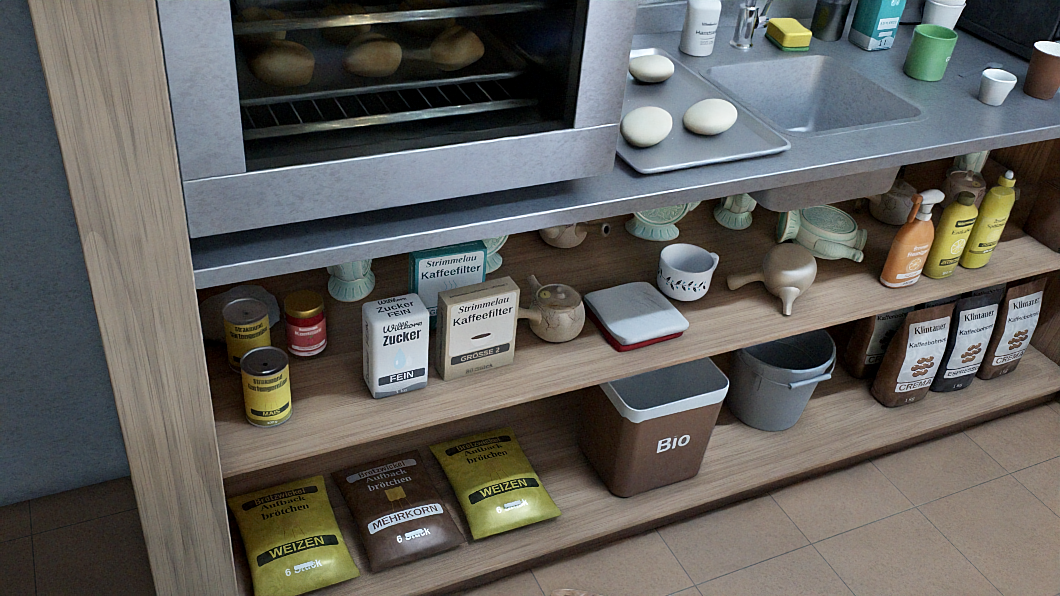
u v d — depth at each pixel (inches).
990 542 85.29
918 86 75.19
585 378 68.76
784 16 84.65
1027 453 95.08
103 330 38.37
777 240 85.31
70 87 32.72
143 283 37.96
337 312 72.51
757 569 80.66
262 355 61.38
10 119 62.92
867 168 64.95
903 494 89.12
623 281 79.02
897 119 69.66
